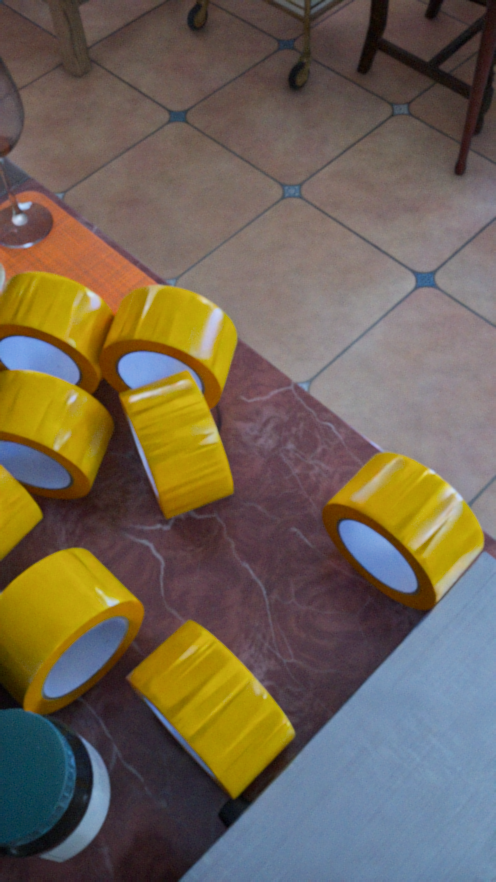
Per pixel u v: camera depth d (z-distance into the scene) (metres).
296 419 0.781
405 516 0.603
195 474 0.658
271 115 2.350
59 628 0.571
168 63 2.490
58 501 0.748
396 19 2.555
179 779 0.625
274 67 2.459
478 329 1.940
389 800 0.569
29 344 0.796
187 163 2.264
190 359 0.703
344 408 1.846
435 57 2.259
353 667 0.662
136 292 0.731
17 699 0.589
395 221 2.123
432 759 0.581
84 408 0.686
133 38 2.562
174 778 0.625
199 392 0.664
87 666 0.652
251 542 0.720
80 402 0.684
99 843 0.604
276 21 2.574
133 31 2.580
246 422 0.781
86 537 0.729
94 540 0.727
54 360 0.802
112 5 2.656
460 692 0.603
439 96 2.362
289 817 0.566
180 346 0.695
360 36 2.518
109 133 2.341
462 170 2.177
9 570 0.716
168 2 2.651
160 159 2.277
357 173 2.217
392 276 2.031
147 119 2.364
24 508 0.666
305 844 0.557
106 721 0.649
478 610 0.634
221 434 0.776
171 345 0.693
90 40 2.566
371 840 0.557
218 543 0.721
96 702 0.656
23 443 0.664
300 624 0.681
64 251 0.899
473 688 0.604
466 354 1.905
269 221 2.141
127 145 2.312
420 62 2.248
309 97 2.382
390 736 0.590
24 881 0.593
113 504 0.744
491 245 2.069
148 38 2.558
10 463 0.734
